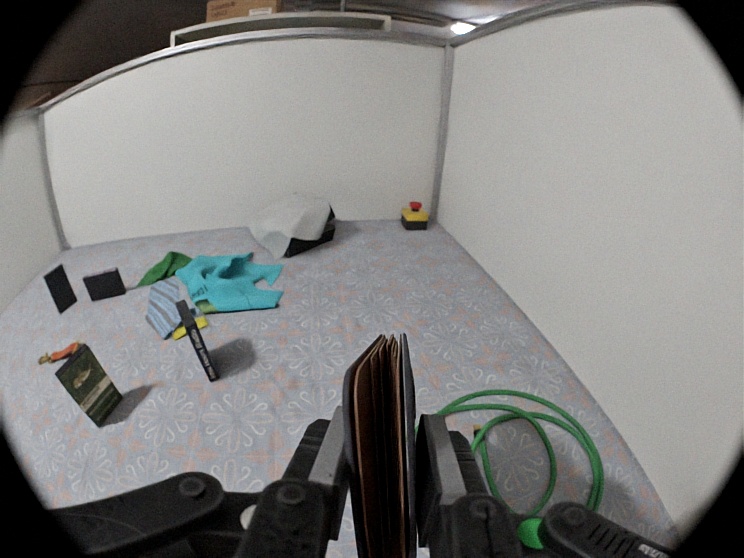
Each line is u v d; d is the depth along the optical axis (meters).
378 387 0.096
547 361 0.432
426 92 0.776
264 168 0.811
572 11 0.269
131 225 0.785
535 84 0.422
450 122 0.799
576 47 0.298
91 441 0.227
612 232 0.325
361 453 0.059
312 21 0.769
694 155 0.173
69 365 0.216
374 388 0.084
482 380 0.403
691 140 0.171
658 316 0.252
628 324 0.301
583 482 0.242
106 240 0.780
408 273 0.670
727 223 0.145
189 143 0.713
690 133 0.169
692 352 0.195
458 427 0.335
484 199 0.674
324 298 0.570
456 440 0.074
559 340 0.446
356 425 0.059
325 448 0.061
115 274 0.495
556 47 0.339
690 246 0.201
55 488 0.134
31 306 0.420
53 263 0.631
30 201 0.493
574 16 0.271
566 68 0.337
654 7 0.127
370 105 0.774
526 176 0.506
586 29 0.262
